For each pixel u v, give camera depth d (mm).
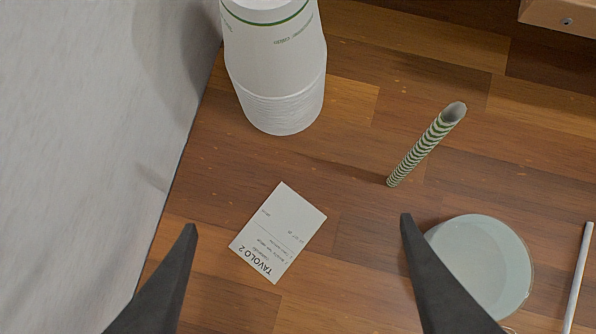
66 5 242
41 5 224
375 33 504
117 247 380
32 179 251
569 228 452
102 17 276
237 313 436
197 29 431
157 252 450
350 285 441
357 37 503
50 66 242
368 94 487
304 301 438
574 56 496
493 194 461
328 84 490
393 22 507
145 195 410
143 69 345
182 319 435
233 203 461
